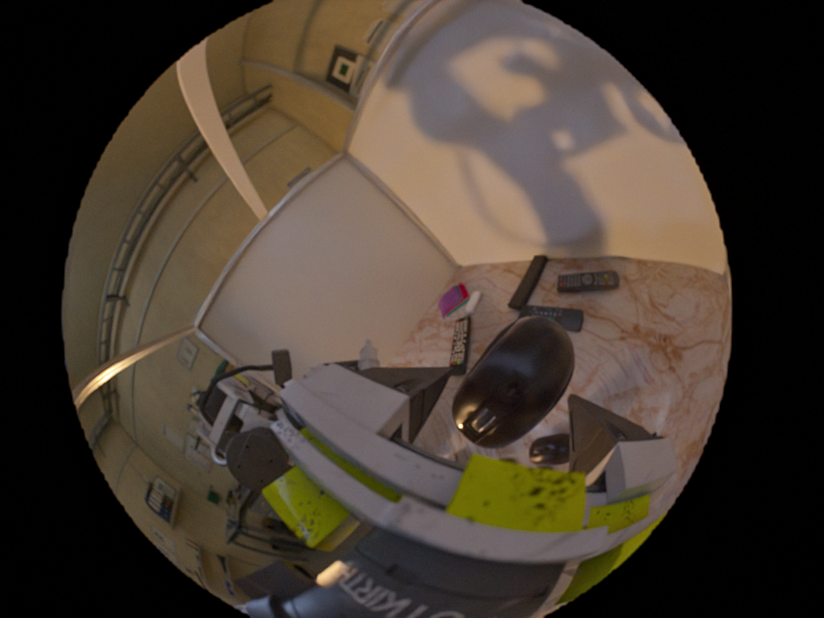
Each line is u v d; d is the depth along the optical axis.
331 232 0.628
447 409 0.439
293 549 0.748
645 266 0.171
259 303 0.557
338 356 0.698
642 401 0.104
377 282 0.725
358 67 0.400
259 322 0.564
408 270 0.771
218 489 0.850
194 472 0.733
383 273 0.730
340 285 0.669
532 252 0.493
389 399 0.063
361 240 0.677
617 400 0.152
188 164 0.538
